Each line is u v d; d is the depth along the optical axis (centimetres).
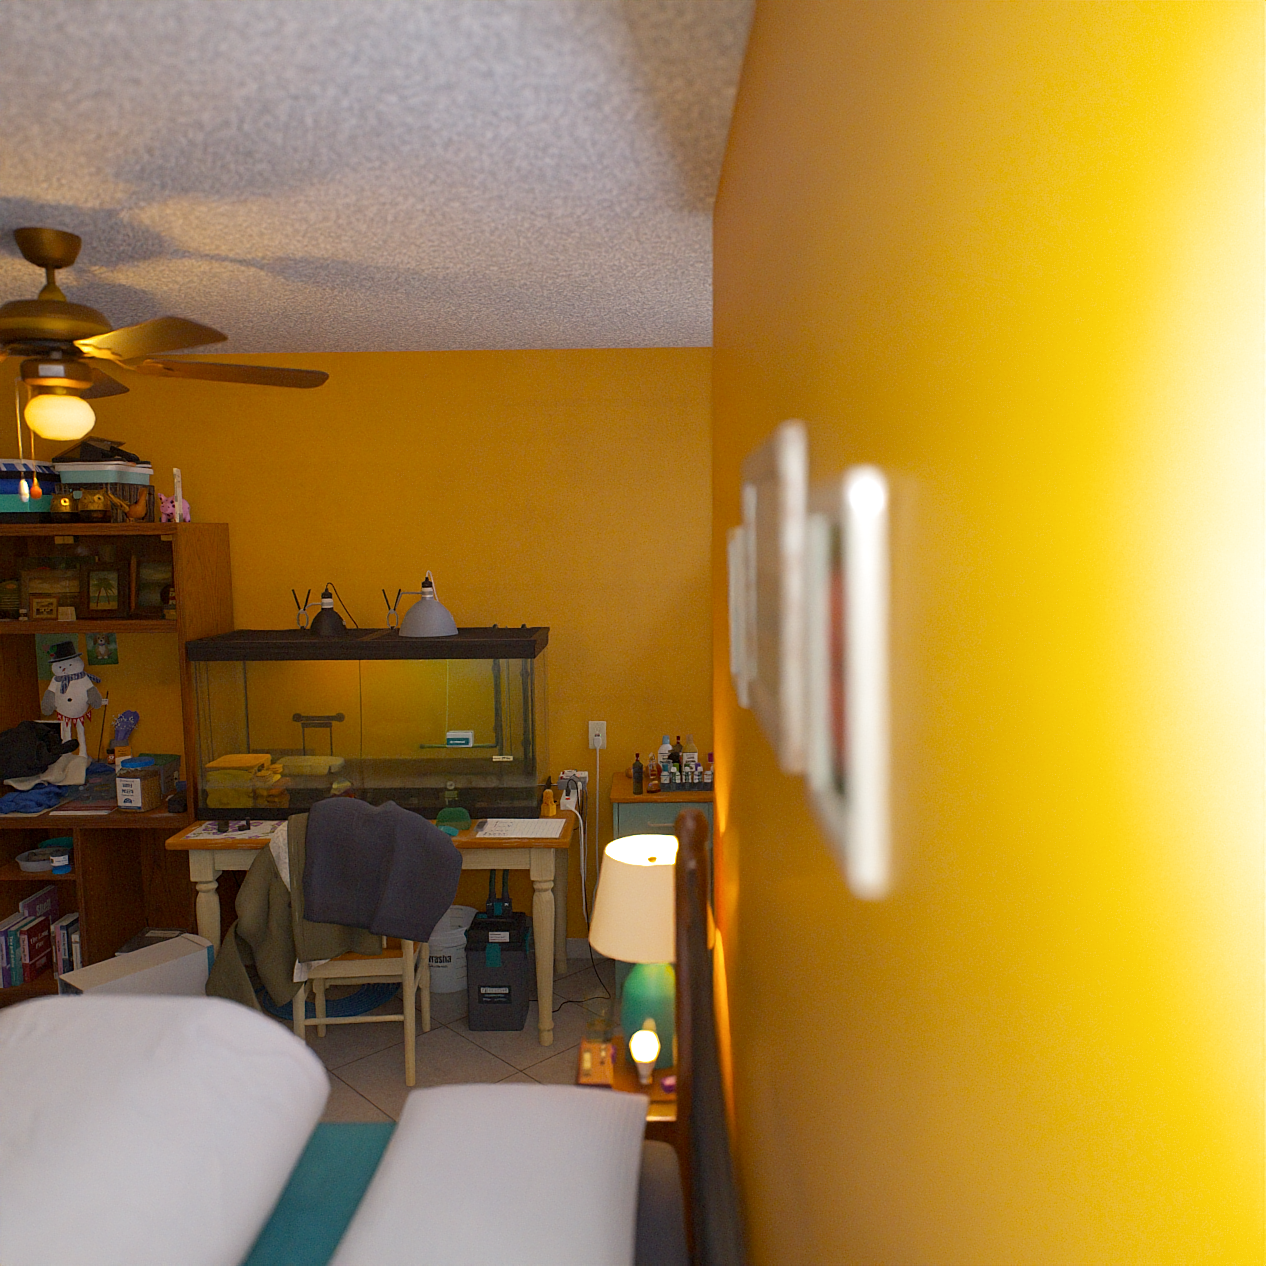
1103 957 33.3
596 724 424.2
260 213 231.7
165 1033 163.8
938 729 52.3
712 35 150.3
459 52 154.8
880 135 64.3
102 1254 120.7
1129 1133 31.5
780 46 112.5
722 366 207.4
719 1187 99.1
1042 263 38.0
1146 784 30.3
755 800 147.2
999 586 43.0
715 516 234.3
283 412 413.6
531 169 205.3
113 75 161.3
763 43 129.1
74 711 414.6
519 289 307.5
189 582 378.2
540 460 413.6
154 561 398.3
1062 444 36.3
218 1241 134.4
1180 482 28.2
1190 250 27.6
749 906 157.9
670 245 261.4
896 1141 62.2
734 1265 88.0
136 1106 144.7
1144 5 30.0
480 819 369.8
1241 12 25.1
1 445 417.4
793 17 102.3
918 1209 57.1
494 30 148.1
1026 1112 40.3
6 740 388.1
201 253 264.3
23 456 417.7
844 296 76.7
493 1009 370.7
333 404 412.9
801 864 101.6
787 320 108.6
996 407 43.1
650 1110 209.2
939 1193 52.8
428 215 234.5
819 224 87.7
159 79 162.9
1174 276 28.4
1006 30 41.6
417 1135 170.5
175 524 368.3
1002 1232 43.2
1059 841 36.8
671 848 235.6
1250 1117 25.1
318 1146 188.7
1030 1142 39.9
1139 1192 30.9
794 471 94.7
